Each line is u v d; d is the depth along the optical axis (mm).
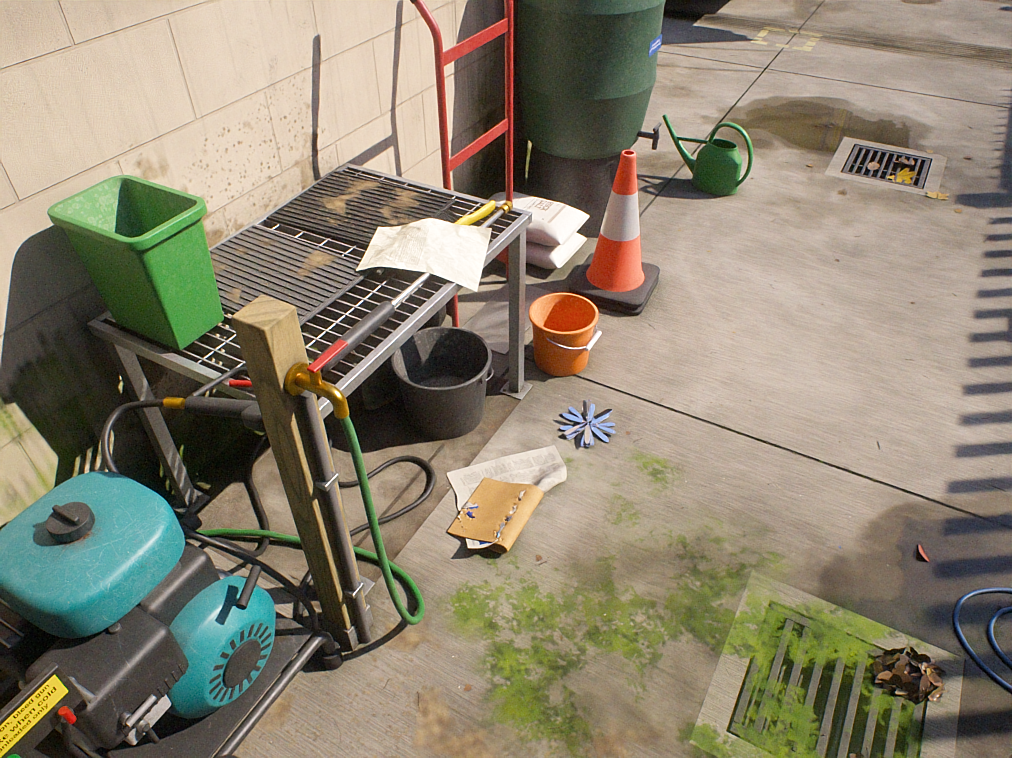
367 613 1703
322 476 1331
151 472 1957
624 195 2484
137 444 1884
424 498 2022
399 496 2040
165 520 1208
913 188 3359
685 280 2822
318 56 1998
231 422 2166
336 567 1516
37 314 1540
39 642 1209
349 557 1501
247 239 1847
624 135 2816
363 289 1704
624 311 2653
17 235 1452
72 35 1420
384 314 1580
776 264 2900
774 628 1736
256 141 1904
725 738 1549
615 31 2514
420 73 2419
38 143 1430
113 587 1128
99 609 1124
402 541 1928
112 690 1116
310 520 1408
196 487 2073
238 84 1797
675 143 3383
